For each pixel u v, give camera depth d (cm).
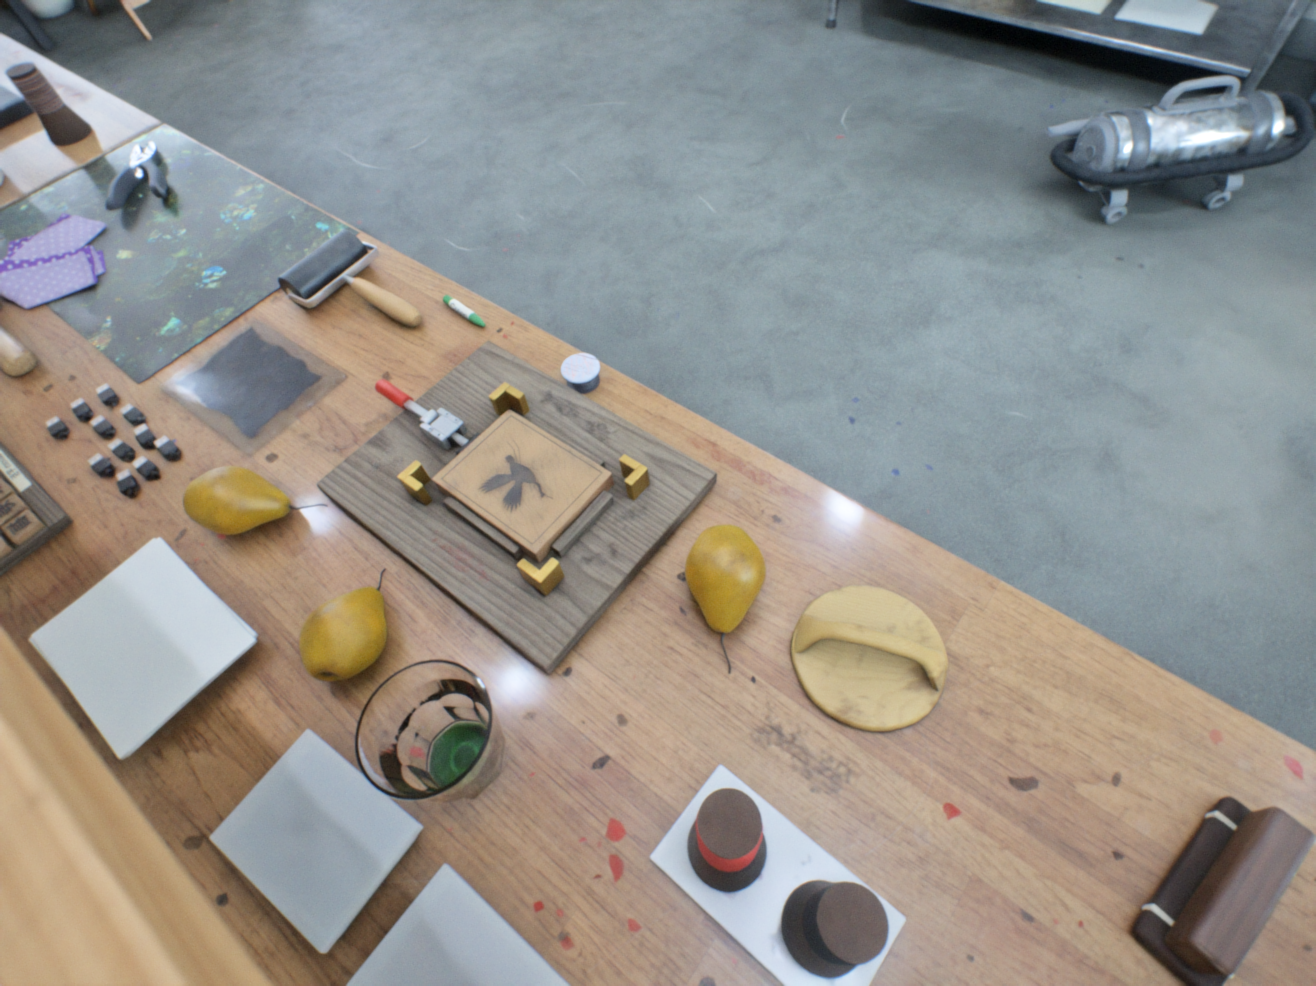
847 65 257.8
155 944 9.3
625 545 60.0
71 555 66.3
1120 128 182.0
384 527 62.8
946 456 160.5
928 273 194.1
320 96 275.2
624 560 59.2
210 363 78.5
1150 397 165.3
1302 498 147.9
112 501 69.5
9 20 340.1
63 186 102.1
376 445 68.2
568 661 56.9
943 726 51.9
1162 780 48.8
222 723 56.2
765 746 52.1
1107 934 44.3
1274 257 187.3
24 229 96.7
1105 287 186.0
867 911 35.5
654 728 53.4
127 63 304.3
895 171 220.6
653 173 229.9
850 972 43.6
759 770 51.2
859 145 229.7
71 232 93.7
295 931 47.8
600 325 192.7
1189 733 50.4
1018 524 149.7
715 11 289.1
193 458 71.8
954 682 53.6
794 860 47.2
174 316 84.1
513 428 65.6
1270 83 231.2
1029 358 174.6
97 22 330.8
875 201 213.1
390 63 285.8
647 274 202.8
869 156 226.0
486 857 49.4
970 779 49.8
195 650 57.2
